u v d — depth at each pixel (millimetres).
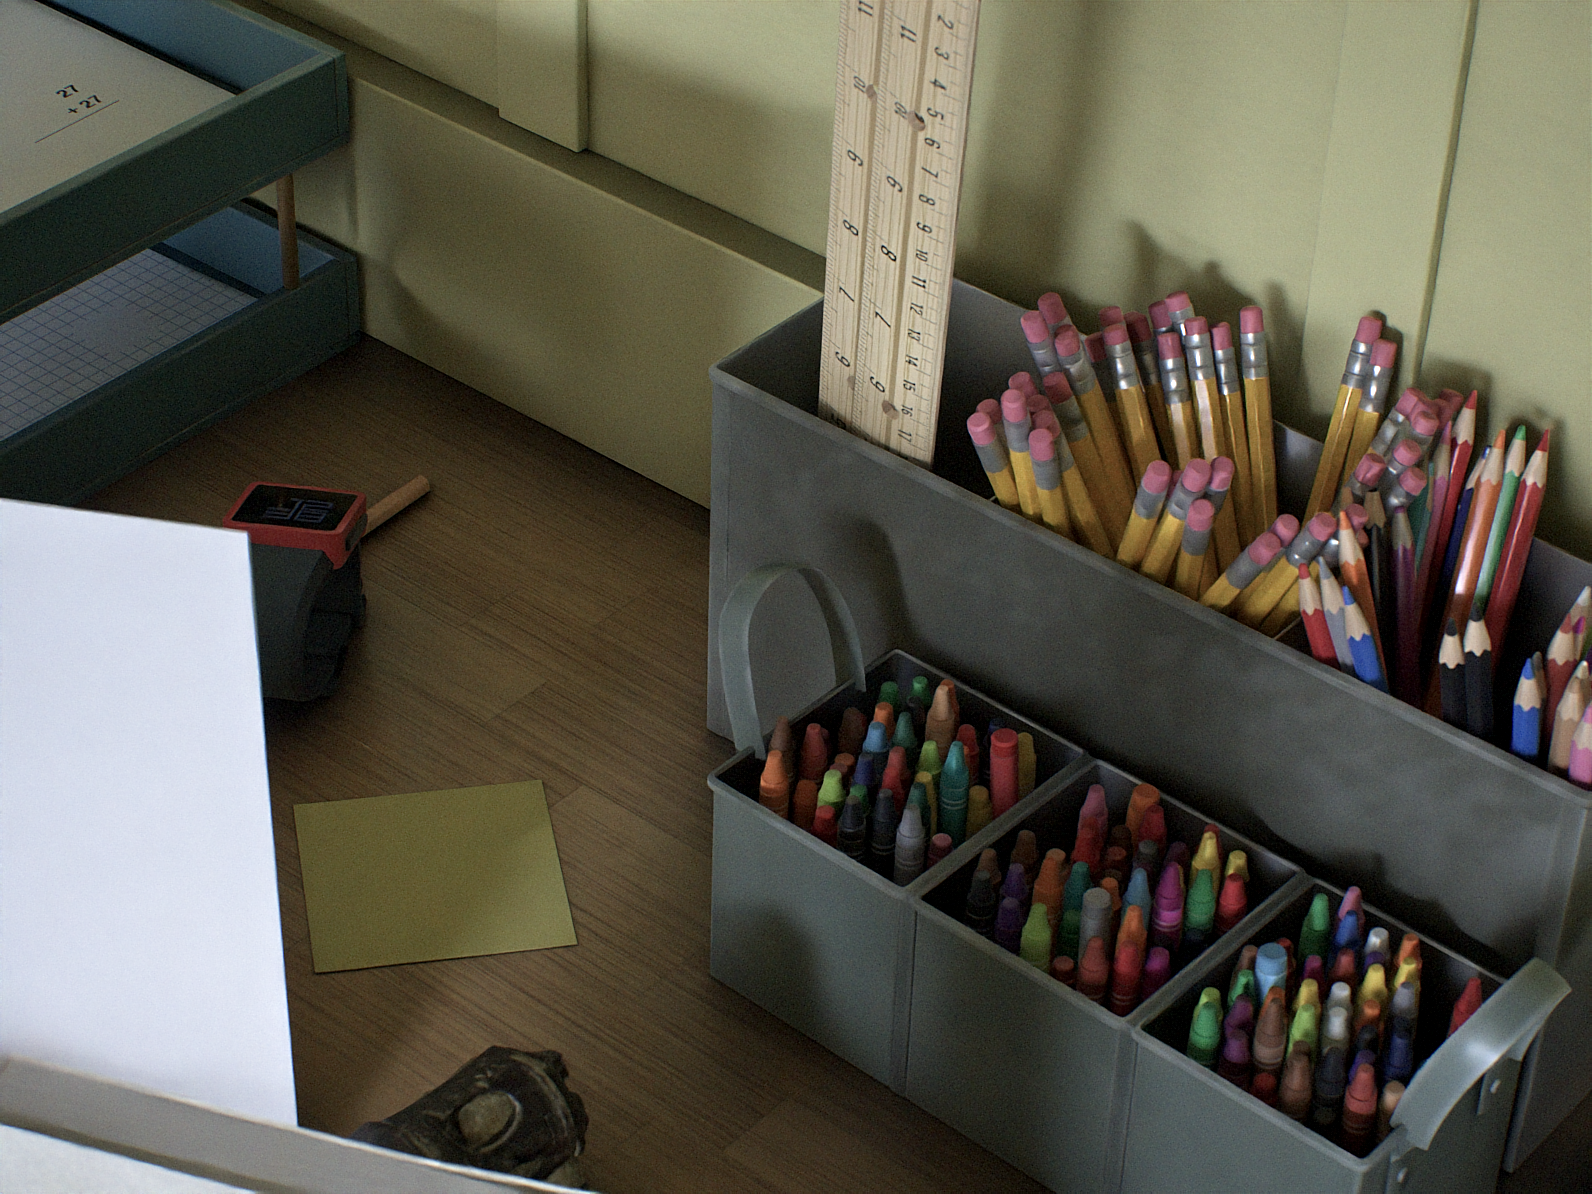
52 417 1197
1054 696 1017
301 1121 987
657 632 1170
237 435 1255
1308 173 1014
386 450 1250
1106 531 1022
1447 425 987
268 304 1257
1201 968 937
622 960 1044
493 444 1255
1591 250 963
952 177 933
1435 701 999
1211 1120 914
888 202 956
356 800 1097
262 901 910
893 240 963
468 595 1184
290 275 1261
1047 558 994
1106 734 1010
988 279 1116
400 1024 1019
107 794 899
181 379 1236
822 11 1111
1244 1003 914
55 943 934
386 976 1035
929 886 960
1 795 906
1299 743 962
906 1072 995
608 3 1172
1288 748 966
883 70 927
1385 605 972
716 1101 998
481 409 1272
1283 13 995
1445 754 929
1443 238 994
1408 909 964
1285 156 1017
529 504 1226
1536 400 998
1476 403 1012
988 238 1108
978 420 974
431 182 1244
